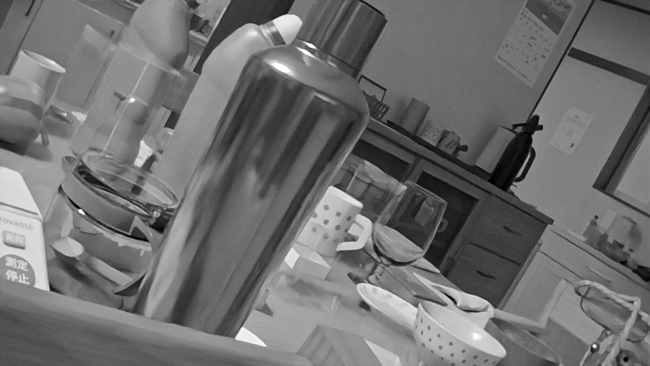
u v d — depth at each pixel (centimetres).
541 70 298.9
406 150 224.1
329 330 32.0
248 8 256.0
